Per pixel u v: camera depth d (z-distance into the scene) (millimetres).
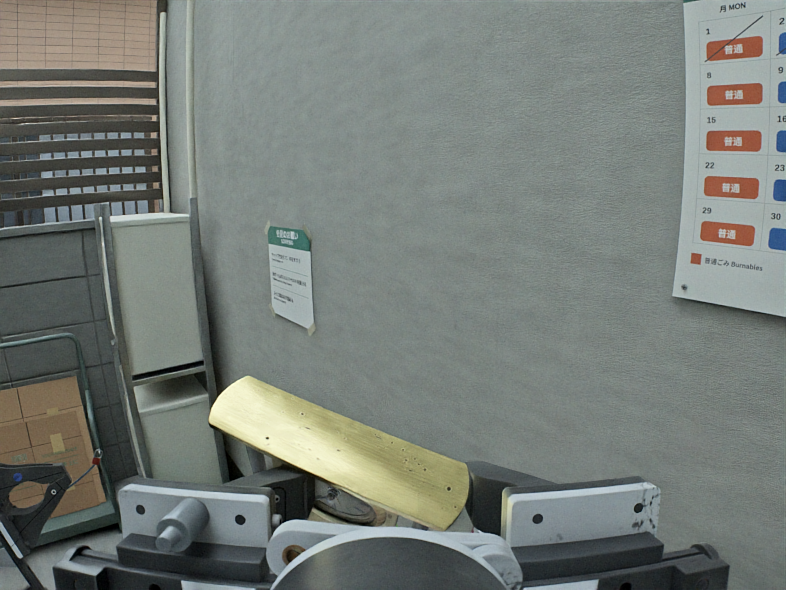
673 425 374
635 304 394
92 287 1700
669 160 348
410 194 624
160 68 1631
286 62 863
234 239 1239
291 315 988
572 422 465
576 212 430
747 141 292
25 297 1530
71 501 1537
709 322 340
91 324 1718
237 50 1070
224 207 1278
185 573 96
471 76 505
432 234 600
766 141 281
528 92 449
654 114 351
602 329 424
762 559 309
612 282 410
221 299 1424
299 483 157
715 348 338
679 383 367
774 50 262
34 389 1552
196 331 1457
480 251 538
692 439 360
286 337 1038
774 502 301
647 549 96
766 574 306
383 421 761
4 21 2354
